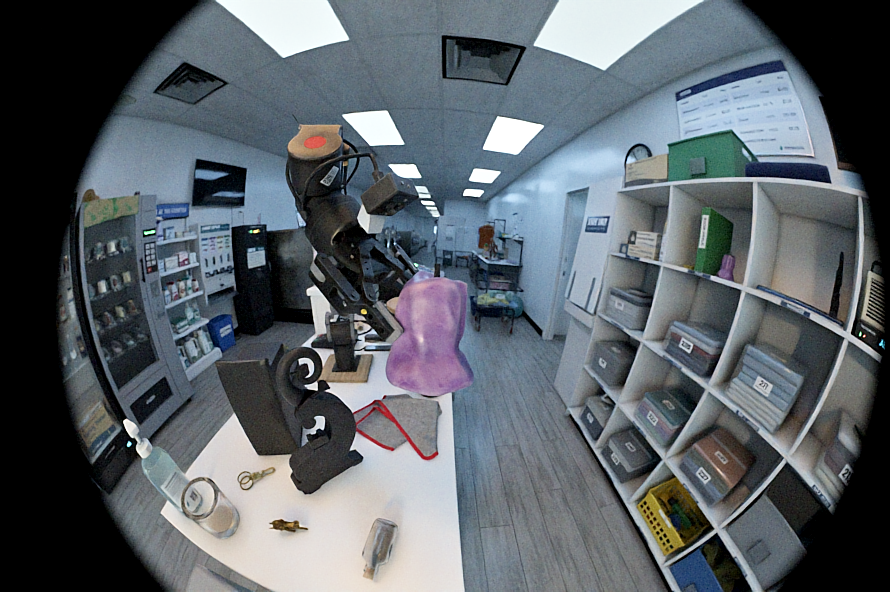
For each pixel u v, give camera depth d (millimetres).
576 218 2930
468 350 2831
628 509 891
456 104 1866
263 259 2461
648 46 541
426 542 253
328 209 206
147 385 601
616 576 537
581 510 975
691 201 817
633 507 850
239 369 266
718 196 646
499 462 1350
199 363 1453
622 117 1396
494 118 2132
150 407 589
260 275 2406
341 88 1354
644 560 569
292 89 1132
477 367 2481
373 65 1115
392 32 772
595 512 946
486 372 2399
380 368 715
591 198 1589
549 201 3155
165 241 924
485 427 1658
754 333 571
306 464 277
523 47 927
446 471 396
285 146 2374
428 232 20664
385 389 619
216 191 1585
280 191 3007
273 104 1245
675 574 365
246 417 287
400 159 3836
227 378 257
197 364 1421
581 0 393
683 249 902
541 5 510
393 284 273
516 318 4085
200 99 558
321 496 288
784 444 225
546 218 3285
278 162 2713
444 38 883
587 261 1615
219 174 1539
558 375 2137
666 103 889
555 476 1233
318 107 1591
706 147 541
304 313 3009
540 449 1459
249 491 233
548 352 2924
